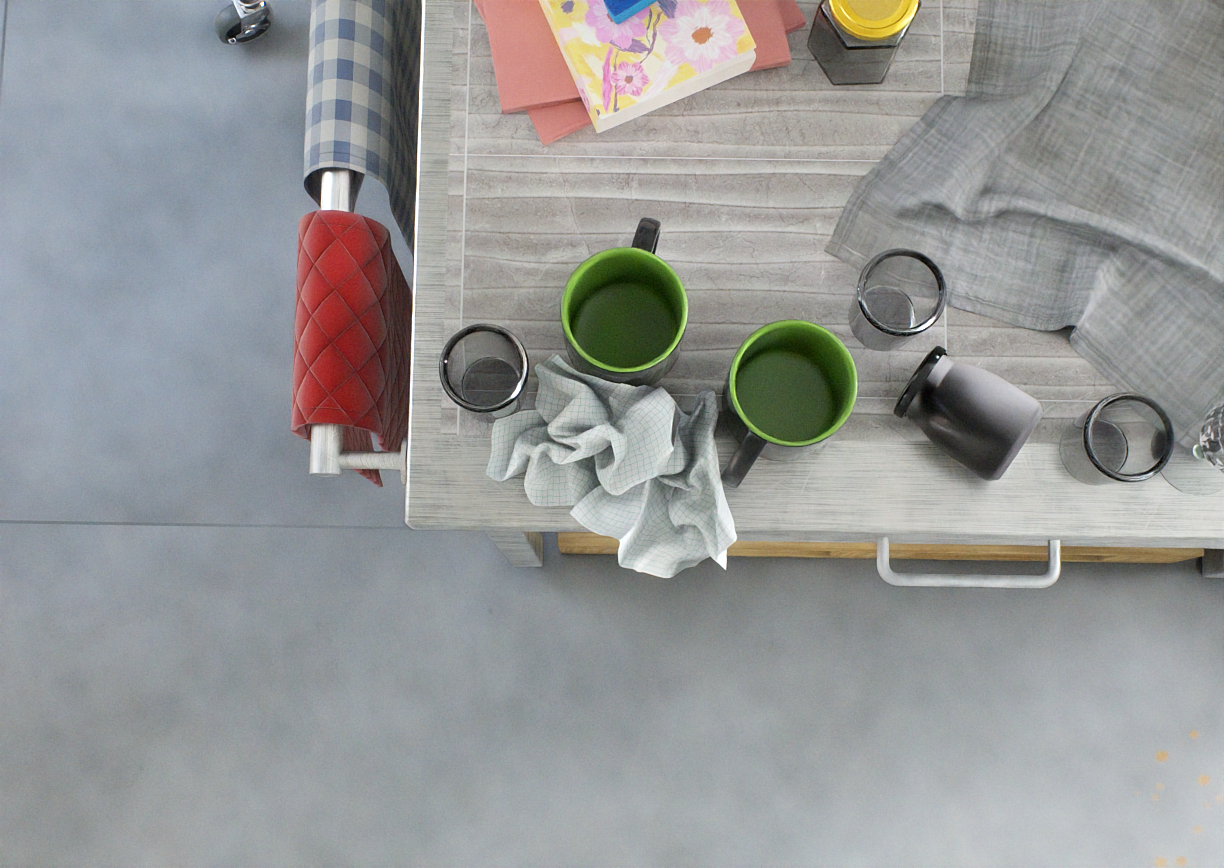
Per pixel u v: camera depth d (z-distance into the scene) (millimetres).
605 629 2143
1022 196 1260
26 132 2239
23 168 2232
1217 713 2126
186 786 2116
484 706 2129
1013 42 1300
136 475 2173
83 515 2166
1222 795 2111
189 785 2117
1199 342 1265
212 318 2202
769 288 1274
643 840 2105
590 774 2117
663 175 1286
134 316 2203
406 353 1443
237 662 2138
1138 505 1250
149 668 2138
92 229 2220
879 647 2139
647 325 1263
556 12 1256
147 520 2165
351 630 2144
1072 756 2118
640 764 2119
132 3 2265
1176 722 2124
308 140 1319
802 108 1294
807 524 1249
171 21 2261
